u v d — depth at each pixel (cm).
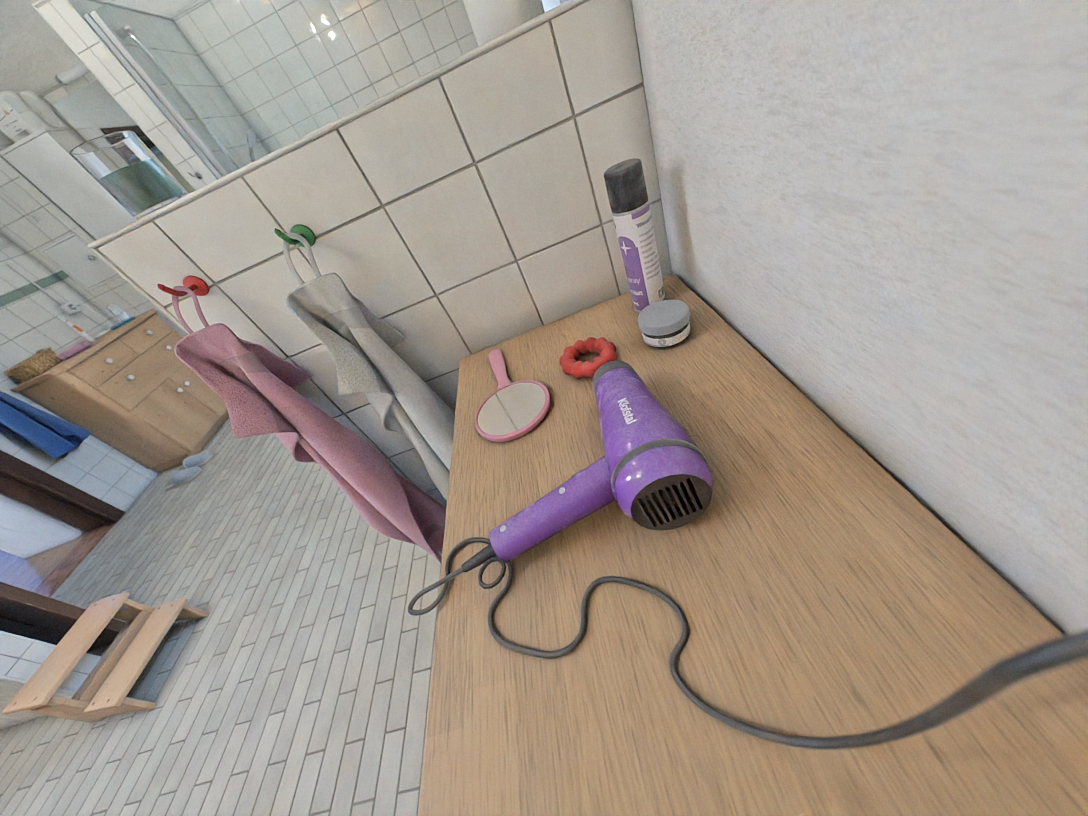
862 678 23.6
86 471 242.9
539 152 55.4
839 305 30.8
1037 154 16.2
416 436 75.1
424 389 68.6
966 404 23.4
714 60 35.2
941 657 23.1
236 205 55.0
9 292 239.3
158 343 273.5
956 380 23.4
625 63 50.4
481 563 36.2
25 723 152.1
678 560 32.2
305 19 226.7
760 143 33.0
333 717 111.7
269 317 65.5
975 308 20.8
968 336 21.7
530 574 36.0
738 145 36.2
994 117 17.2
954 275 21.3
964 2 16.8
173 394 270.8
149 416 251.8
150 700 138.7
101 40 172.8
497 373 61.4
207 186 53.1
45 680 127.7
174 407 268.3
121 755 127.2
